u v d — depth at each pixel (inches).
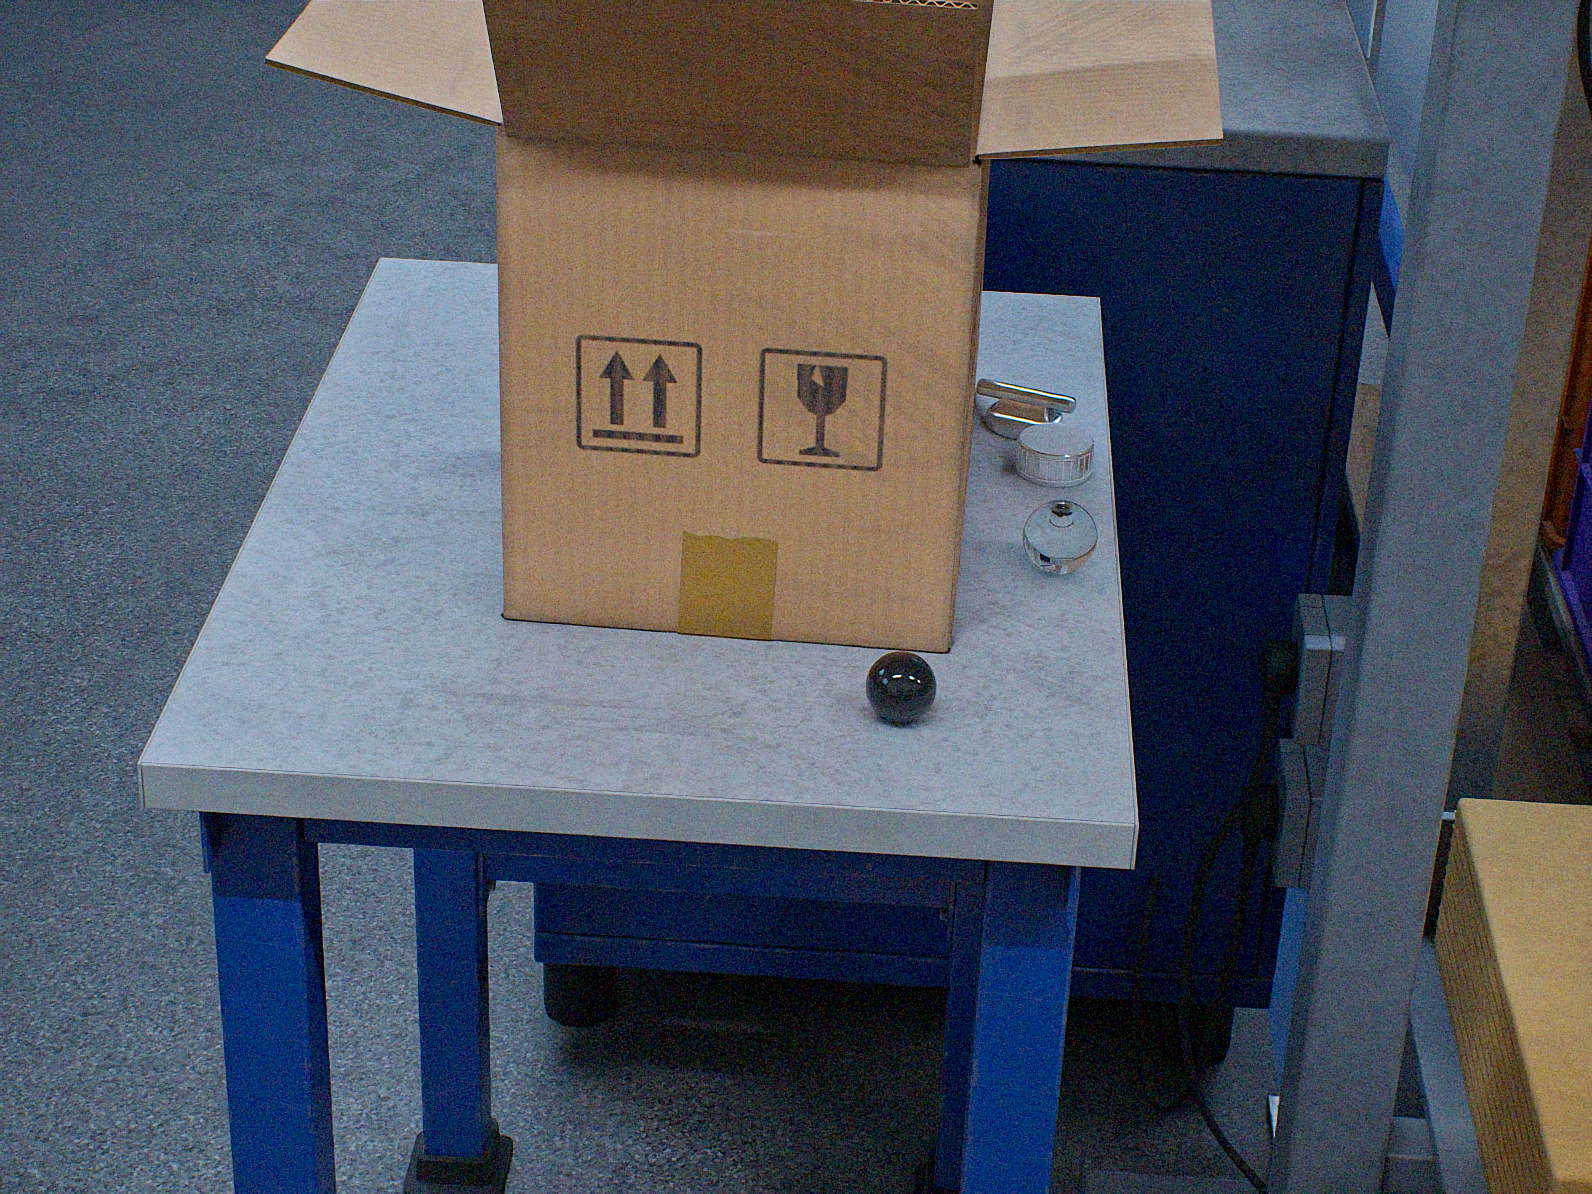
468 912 81.96
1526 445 75.25
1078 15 60.28
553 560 58.72
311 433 66.66
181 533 121.91
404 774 54.41
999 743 56.06
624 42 51.70
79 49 173.93
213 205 153.40
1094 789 54.75
